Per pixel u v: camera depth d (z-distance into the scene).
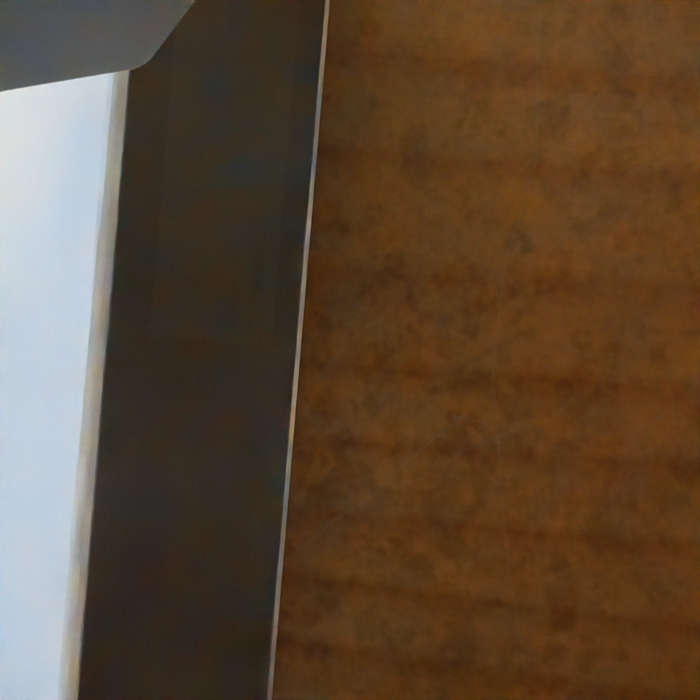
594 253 0.256
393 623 0.262
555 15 0.258
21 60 0.114
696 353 0.252
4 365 0.202
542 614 0.256
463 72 0.261
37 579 0.201
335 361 0.265
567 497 0.256
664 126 0.254
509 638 0.258
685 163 0.253
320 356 0.266
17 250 0.202
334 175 0.266
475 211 0.260
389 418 0.263
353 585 0.264
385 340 0.263
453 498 0.260
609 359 0.255
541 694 0.256
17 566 0.201
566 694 0.255
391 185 0.264
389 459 0.263
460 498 0.260
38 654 0.201
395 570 0.262
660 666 0.252
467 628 0.259
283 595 0.266
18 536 0.202
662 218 0.253
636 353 0.254
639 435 0.254
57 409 0.201
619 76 0.255
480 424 0.259
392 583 0.262
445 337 0.261
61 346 0.201
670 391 0.253
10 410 0.202
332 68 0.266
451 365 0.261
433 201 0.262
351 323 0.265
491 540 0.259
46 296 0.201
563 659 0.255
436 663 0.260
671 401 0.253
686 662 0.251
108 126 0.200
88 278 0.200
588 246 0.256
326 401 0.265
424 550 0.261
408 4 0.264
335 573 0.264
